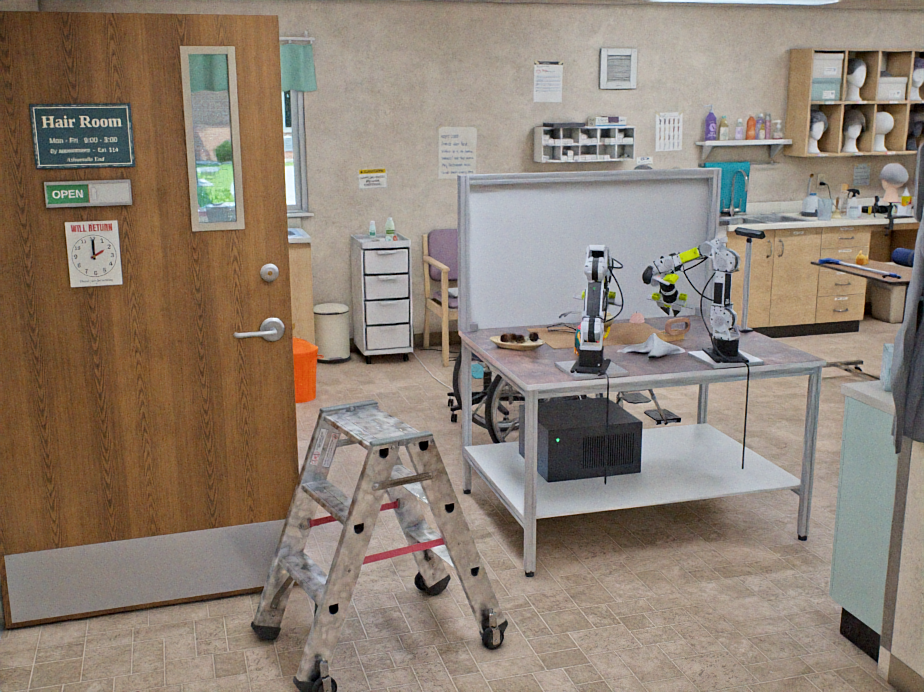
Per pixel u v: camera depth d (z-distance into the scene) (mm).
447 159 7250
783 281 7562
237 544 3734
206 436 3612
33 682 3240
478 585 3379
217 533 3702
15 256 3291
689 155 7754
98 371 3449
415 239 7317
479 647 3428
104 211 3343
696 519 4443
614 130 7392
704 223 4798
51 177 3272
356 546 3118
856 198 8238
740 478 4275
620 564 4024
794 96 7764
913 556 3058
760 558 4068
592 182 4606
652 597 3760
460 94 7172
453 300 6916
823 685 3196
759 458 4506
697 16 7523
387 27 6934
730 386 6446
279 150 3471
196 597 3732
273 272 3542
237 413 3628
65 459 3480
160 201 3390
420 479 3179
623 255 4727
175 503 3631
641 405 6067
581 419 4325
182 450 3596
